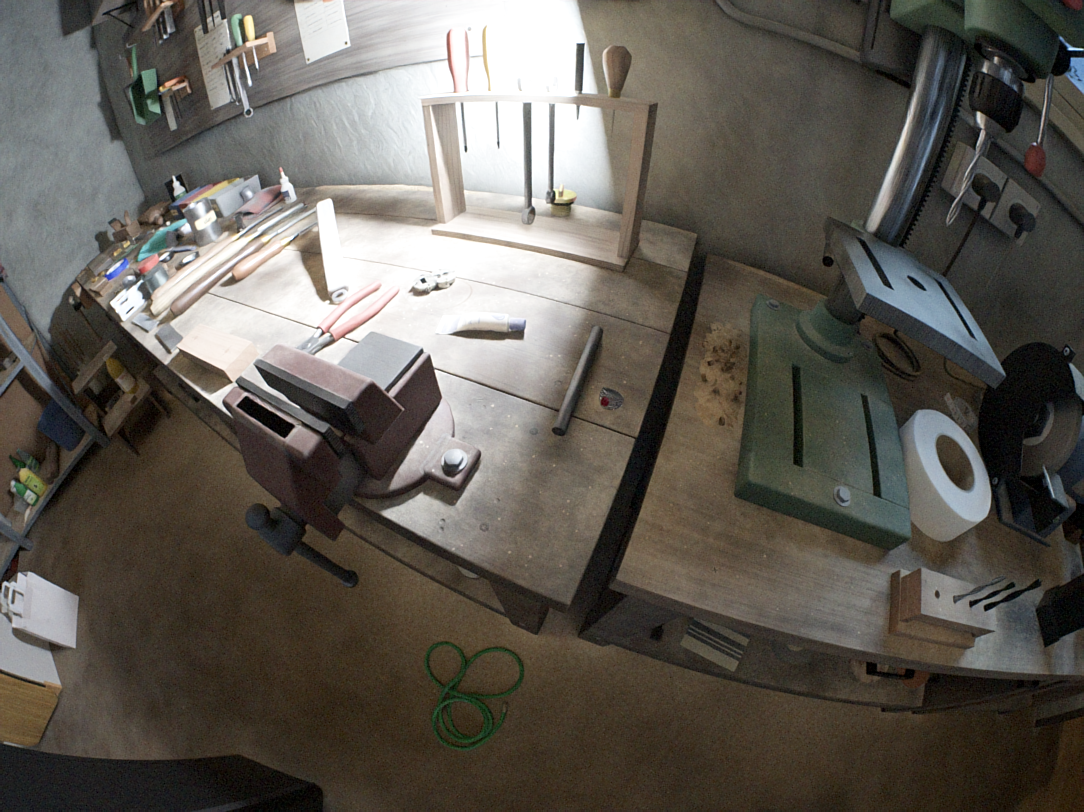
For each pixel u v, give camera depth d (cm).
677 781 67.9
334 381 20.9
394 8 38.8
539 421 33.5
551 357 38.4
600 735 78.6
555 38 40.6
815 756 64.3
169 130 75.4
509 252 51.9
